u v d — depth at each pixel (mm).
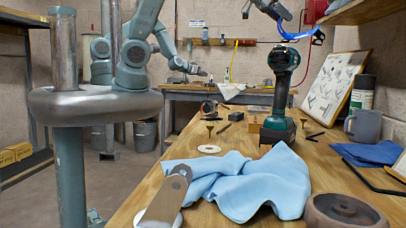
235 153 610
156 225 346
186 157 619
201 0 3194
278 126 683
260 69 3234
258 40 3179
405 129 732
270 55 666
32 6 2988
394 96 788
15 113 2838
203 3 3197
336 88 1033
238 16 3165
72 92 949
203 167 475
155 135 3310
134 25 929
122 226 355
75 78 1013
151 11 924
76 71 1014
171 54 1419
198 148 671
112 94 959
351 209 352
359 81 845
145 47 963
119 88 1008
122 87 1018
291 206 398
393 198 455
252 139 787
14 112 2821
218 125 951
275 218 385
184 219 376
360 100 848
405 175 520
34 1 3018
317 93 1219
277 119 688
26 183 2321
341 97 953
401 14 791
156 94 1067
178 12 3256
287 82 693
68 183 1042
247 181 435
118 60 1147
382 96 852
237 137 803
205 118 1026
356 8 750
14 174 2325
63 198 1052
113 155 3001
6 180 2239
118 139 3669
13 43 2763
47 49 3271
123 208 399
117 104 941
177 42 3324
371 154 665
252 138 798
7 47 2697
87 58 2984
